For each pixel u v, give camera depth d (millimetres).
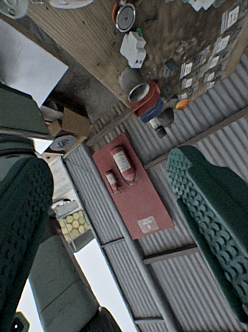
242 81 1493
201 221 61
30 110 428
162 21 468
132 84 563
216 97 1600
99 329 197
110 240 2575
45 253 272
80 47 425
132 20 397
